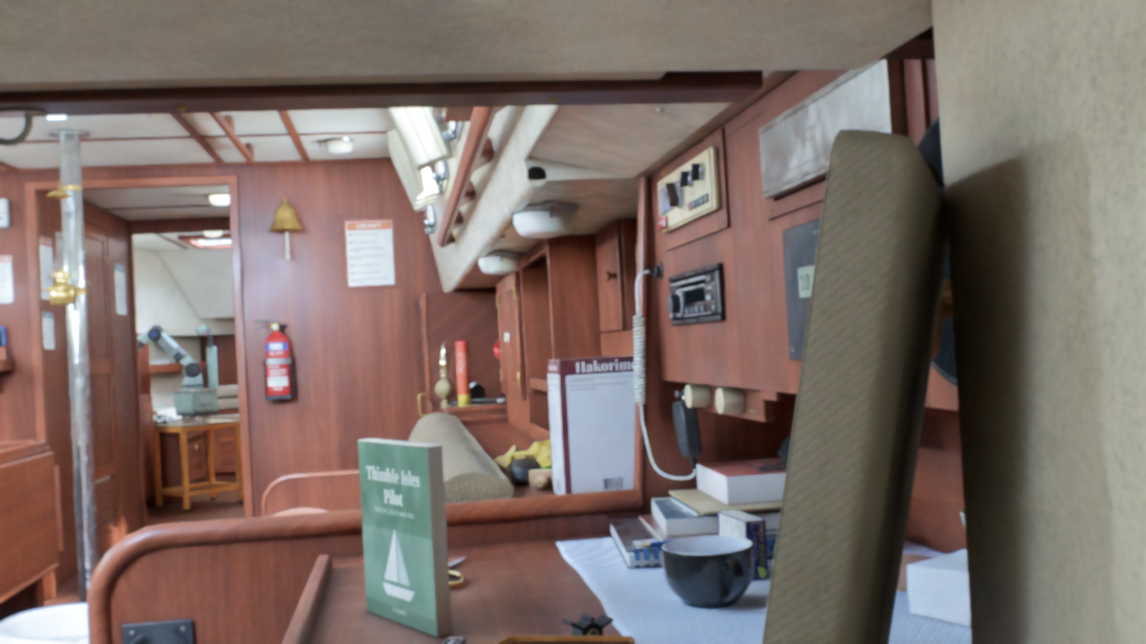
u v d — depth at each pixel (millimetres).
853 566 355
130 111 670
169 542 1539
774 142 1076
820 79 986
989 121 417
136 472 6515
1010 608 425
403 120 2634
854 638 389
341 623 1181
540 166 1662
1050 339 360
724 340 1337
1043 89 352
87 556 4016
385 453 1178
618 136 1431
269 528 1560
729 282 1305
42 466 3770
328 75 639
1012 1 379
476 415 3706
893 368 381
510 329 3324
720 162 1303
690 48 624
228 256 8567
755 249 1203
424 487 1109
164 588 1545
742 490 1481
